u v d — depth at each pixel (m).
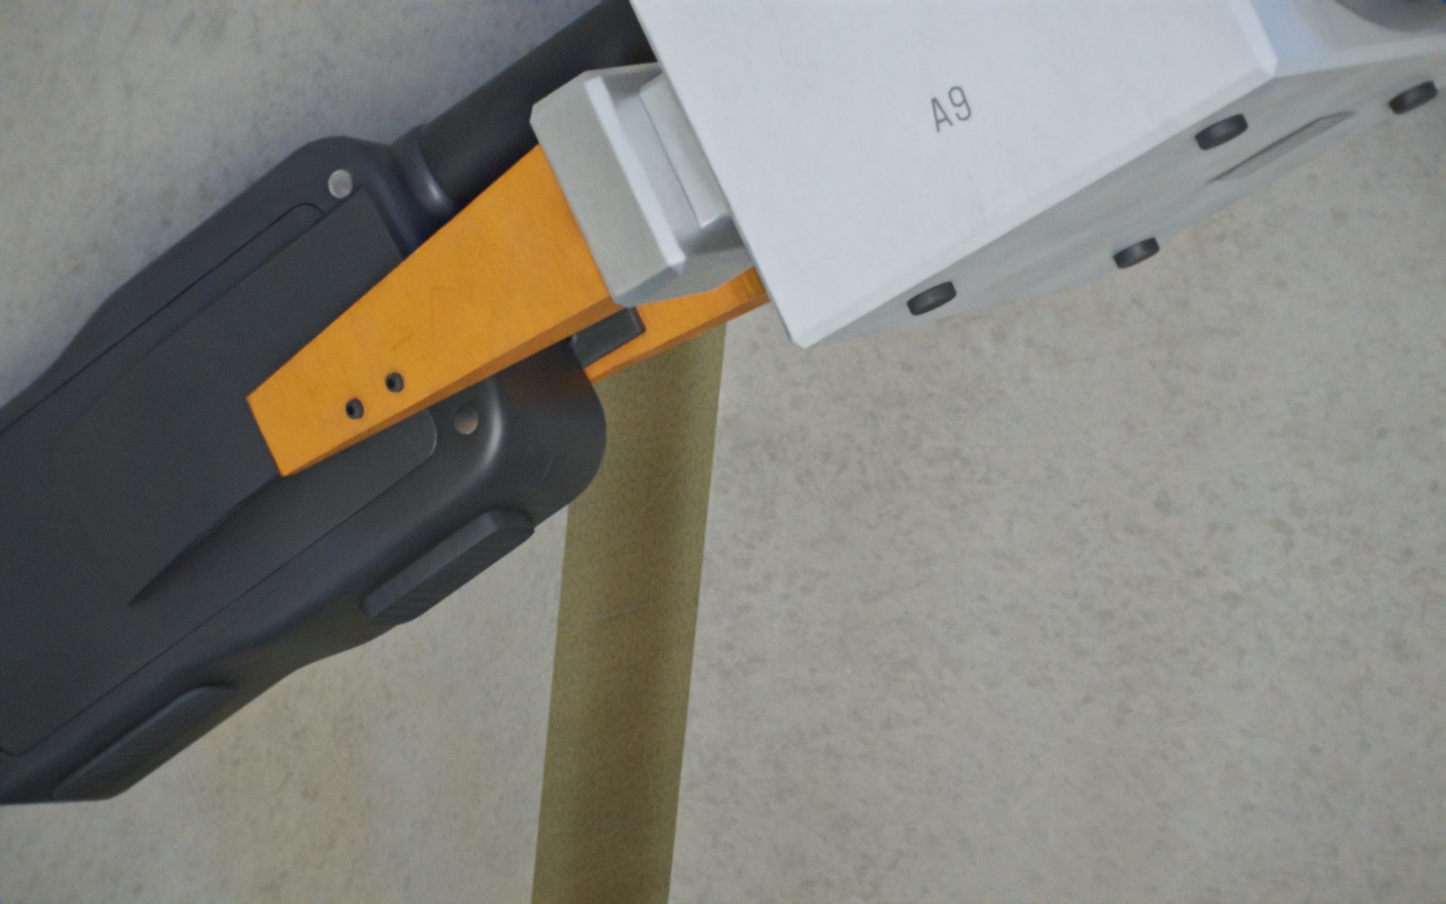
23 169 0.811
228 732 0.908
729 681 1.085
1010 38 0.485
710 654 1.086
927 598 1.054
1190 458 1.015
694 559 1.079
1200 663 1.021
